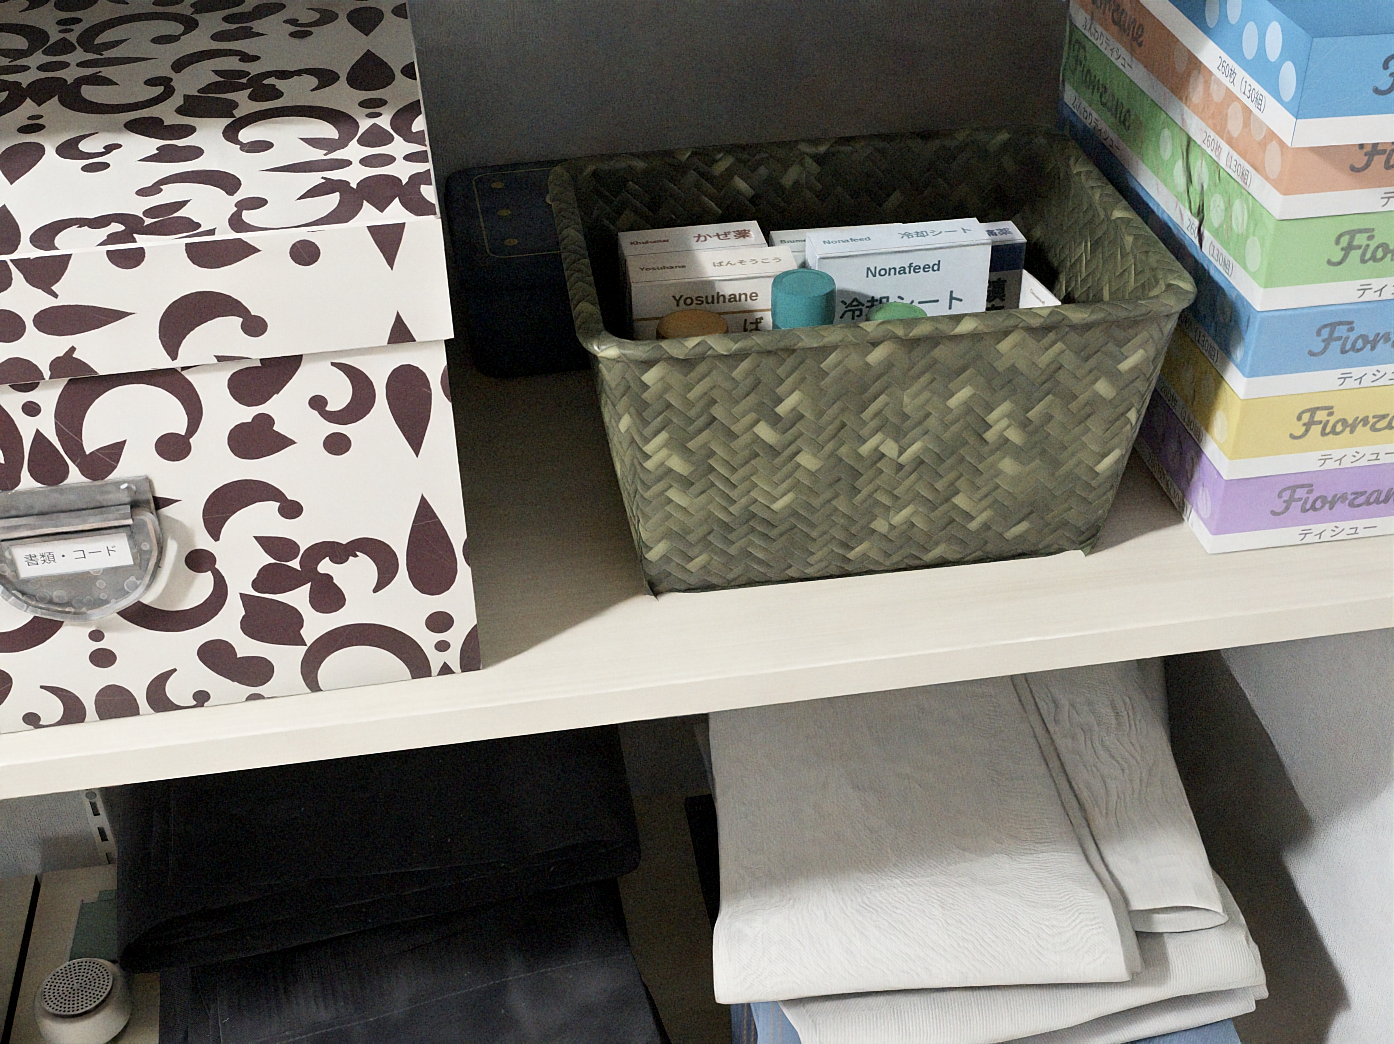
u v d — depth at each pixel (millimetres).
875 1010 909
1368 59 575
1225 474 702
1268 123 607
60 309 549
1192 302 643
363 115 629
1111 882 939
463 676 671
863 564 715
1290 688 1056
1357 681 973
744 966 901
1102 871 947
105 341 558
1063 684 1080
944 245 721
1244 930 956
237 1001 977
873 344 630
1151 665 1189
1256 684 1103
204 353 567
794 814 998
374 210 559
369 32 704
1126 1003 919
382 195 569
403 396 595
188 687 650
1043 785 1003
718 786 1041
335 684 663
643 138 984
